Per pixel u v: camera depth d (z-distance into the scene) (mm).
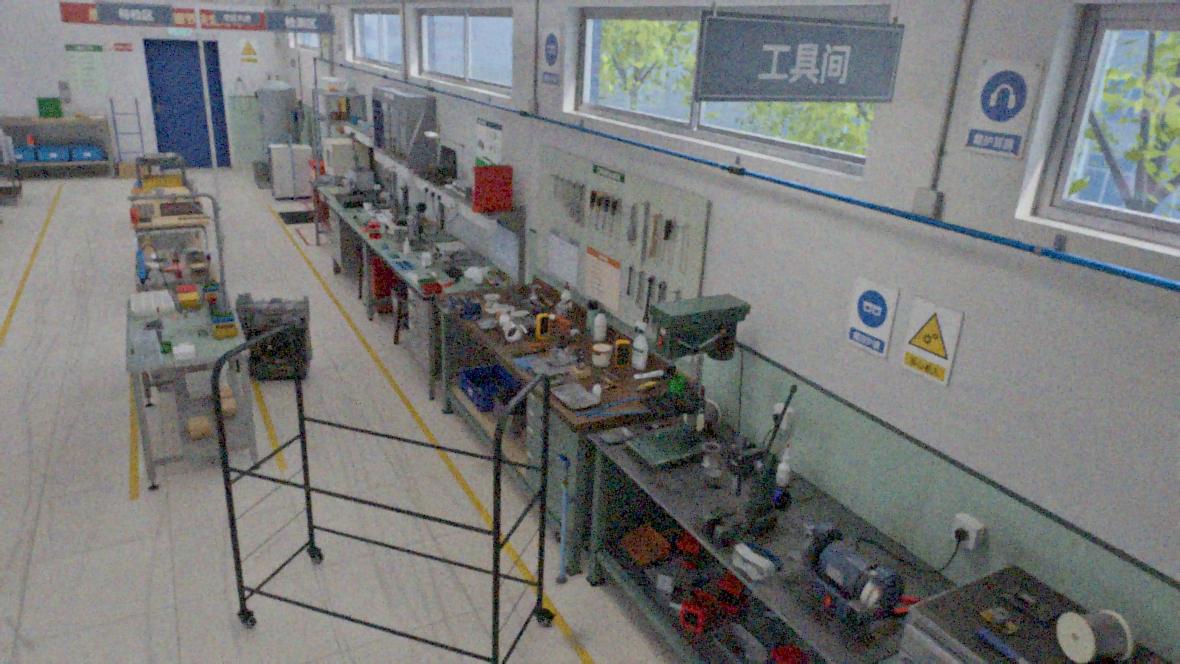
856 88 1742
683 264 3821
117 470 4550
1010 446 2452
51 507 4184
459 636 3443
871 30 1708
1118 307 2121
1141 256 2055
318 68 11195
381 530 4134
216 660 3249
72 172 12516
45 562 3769
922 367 2700
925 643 2191
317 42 11030
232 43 12991
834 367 3071
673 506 3049
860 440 2999
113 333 6465
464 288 5526
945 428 2655
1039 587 2377
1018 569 2455
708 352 3375
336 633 3424
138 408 4207
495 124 5742
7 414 5107
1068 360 2258
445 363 5283
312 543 3818
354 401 5520
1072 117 2256
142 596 3582
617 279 4394
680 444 3438
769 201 3280
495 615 2948
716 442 3550
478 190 5389
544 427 3185
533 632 3487
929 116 2559
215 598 3593
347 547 3987
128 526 4062
